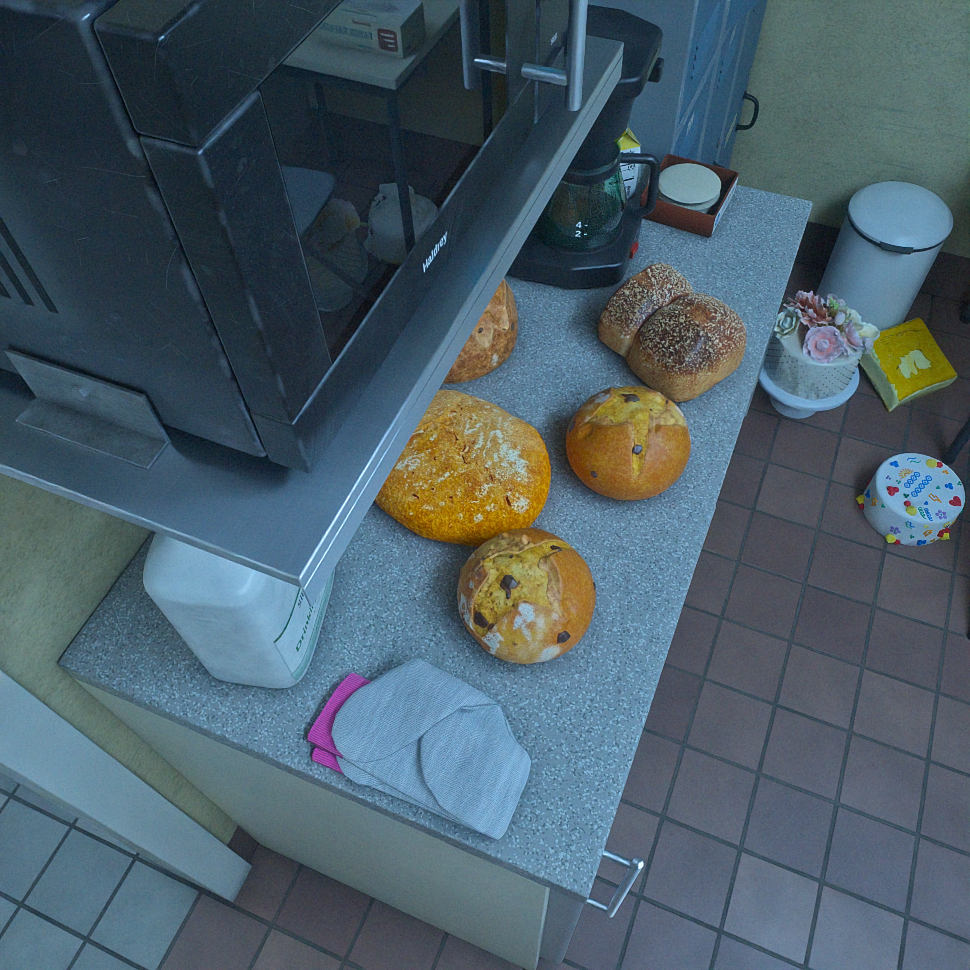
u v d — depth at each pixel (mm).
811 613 1951
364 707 884
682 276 1166
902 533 2013
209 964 1592
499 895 1008
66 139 345
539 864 826
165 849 1320
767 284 1258
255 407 456
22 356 512
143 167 342
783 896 1627
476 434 1038
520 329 1222
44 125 343
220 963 1592
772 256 1290
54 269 427
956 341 2398
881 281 2202
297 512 498
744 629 1934
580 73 593
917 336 2287
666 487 1028
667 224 1333
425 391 568
